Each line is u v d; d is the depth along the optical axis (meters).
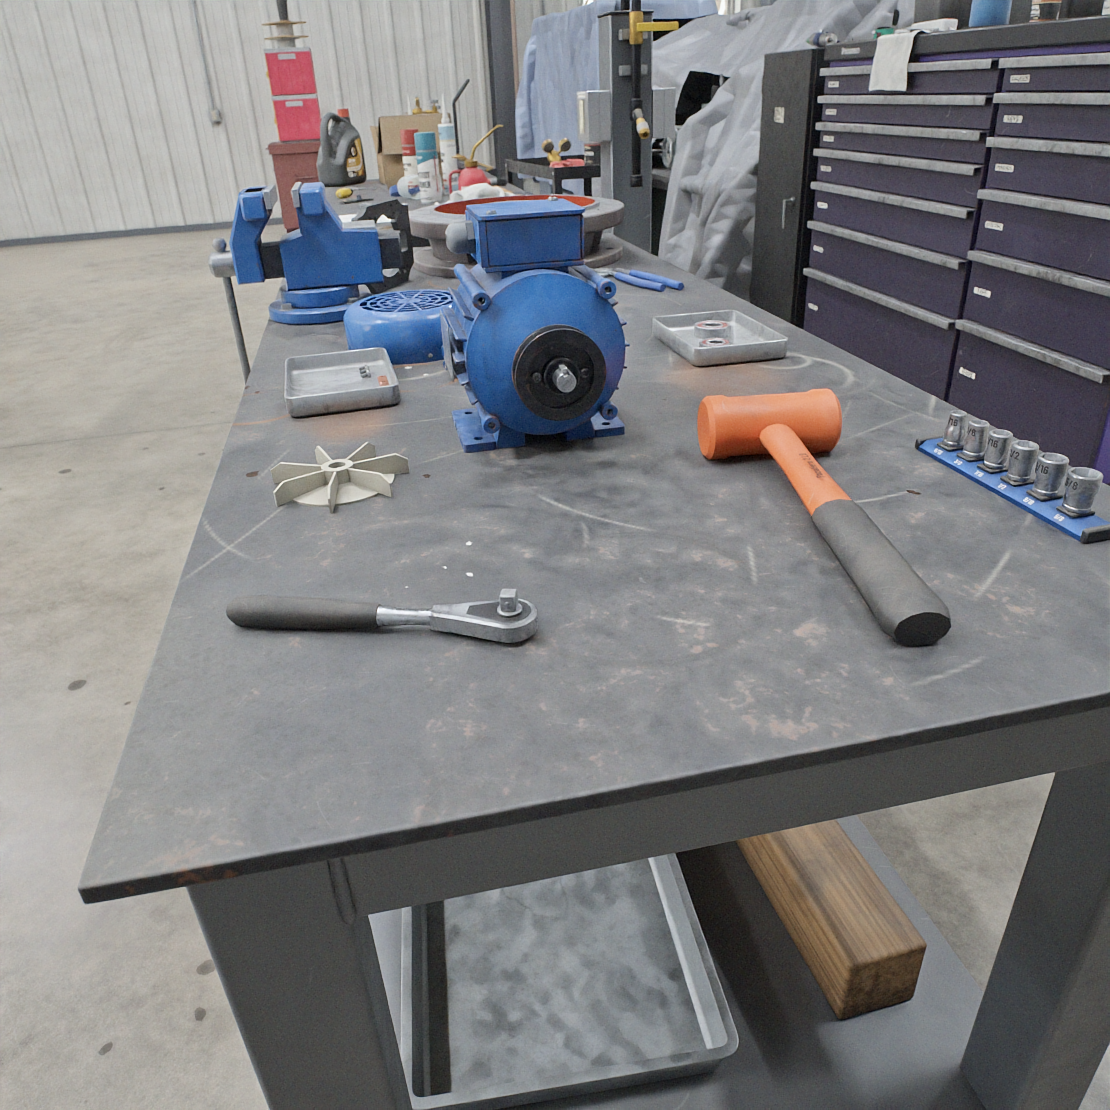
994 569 0.578
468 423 0.851
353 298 1.312
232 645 0.535
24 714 1.889
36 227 8.912
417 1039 0.848
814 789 0.487
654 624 0.536
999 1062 0.762
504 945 0.968
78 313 5.693
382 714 0.469
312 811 0.407
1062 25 2.138
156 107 8.640
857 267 3.243
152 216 9.090
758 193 3.899
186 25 8.392
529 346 0.687
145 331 5.126
